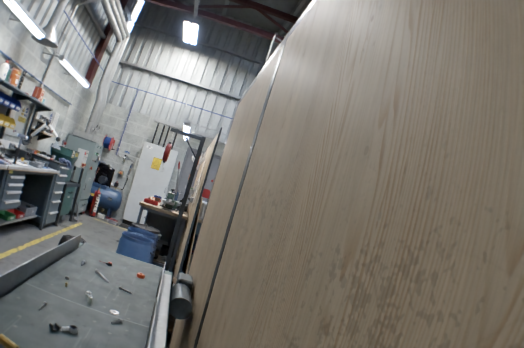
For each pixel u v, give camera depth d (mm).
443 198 260
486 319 178
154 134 8253
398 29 415
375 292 308
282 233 632
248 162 1224
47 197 4572
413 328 240
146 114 8504
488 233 202
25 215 4133
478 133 238
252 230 864
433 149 290
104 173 7932
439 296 227
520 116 198
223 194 1656
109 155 8130
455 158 258
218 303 1000
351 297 344
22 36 3524
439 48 315
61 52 5126
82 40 5839
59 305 846
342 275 378
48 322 723
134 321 959
